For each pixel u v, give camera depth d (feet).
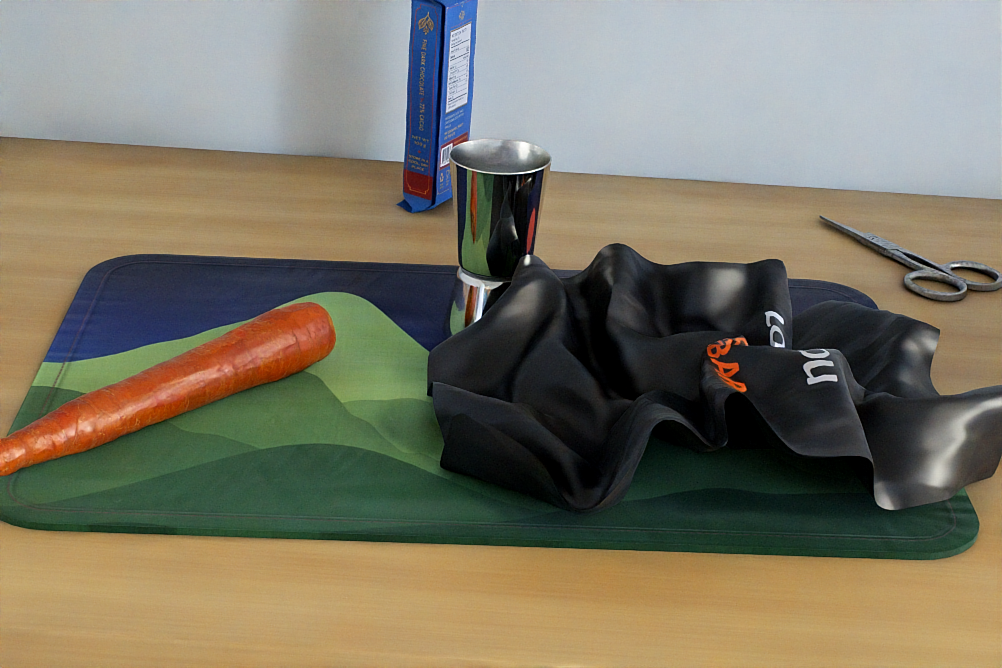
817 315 2.562
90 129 3.311
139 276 2.740
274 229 2.960
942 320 2.761
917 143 3.244
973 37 3.159
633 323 2.417
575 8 3.173
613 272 2.442
